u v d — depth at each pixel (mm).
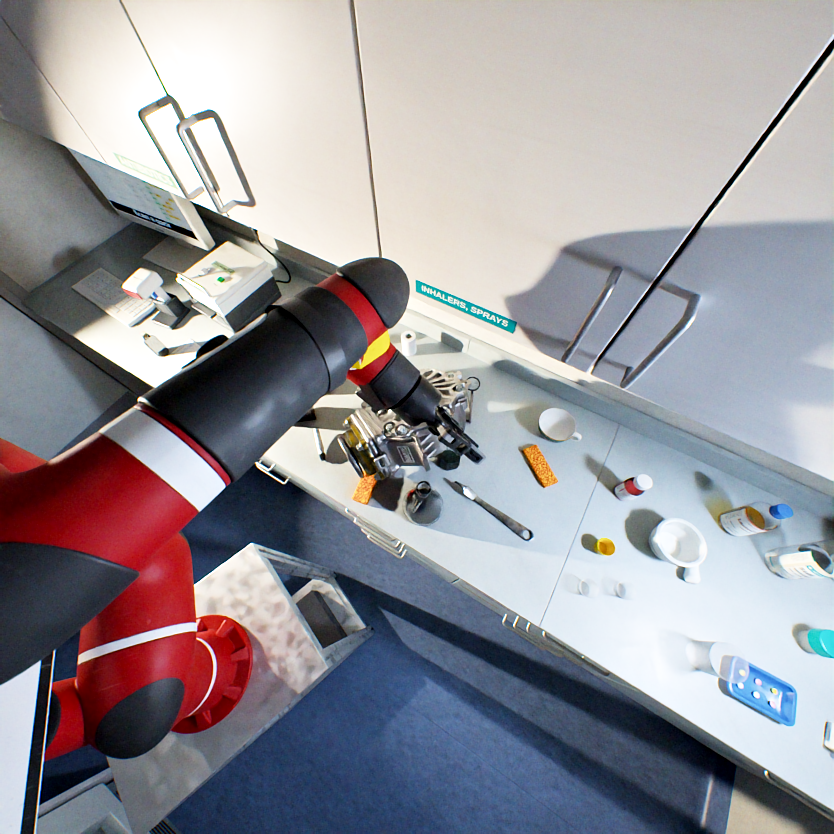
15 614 189
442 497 978
